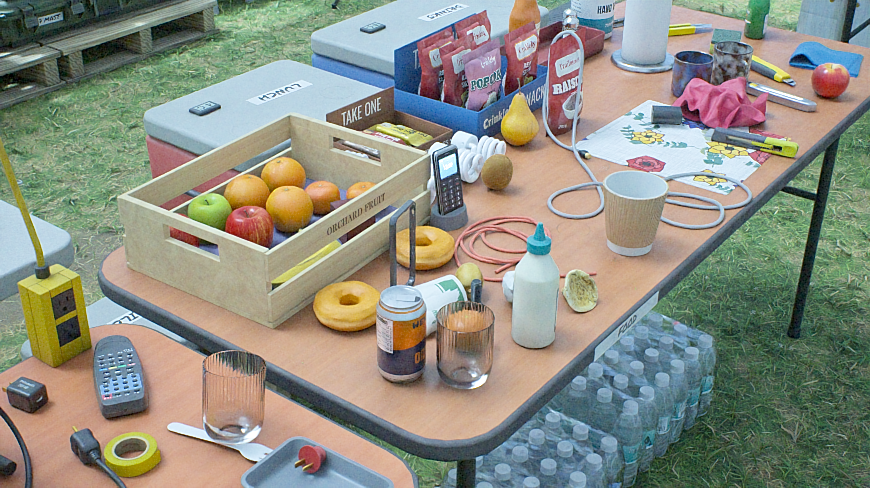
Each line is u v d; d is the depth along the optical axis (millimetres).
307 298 1669
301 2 5300
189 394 1478
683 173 2053
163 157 2459
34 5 4259
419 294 1475
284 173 1887
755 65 2520
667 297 3086
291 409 1453
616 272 1761
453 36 2256
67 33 4455
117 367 1488
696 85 2281
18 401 1437
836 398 2702
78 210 3449
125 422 1426
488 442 1416
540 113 2305
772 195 2046
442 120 2185
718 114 2244
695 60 2409
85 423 1423
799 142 2197
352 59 2762
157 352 1559
